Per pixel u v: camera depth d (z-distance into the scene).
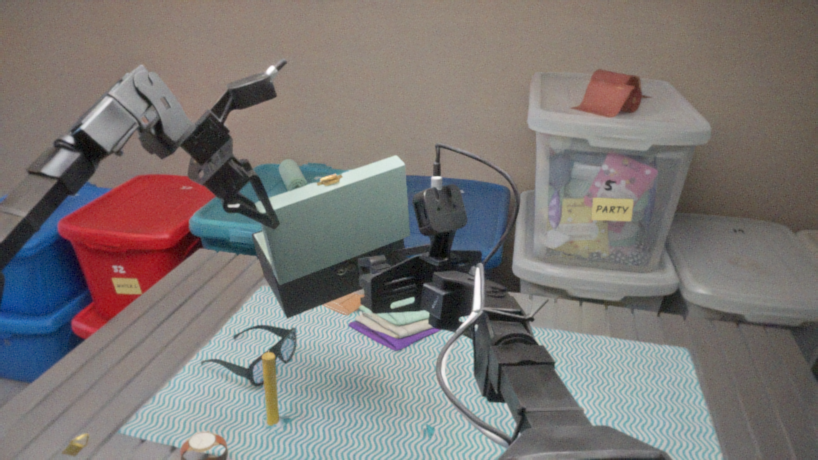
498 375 0.501
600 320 1.427
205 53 2.366
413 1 2.154
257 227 1.858
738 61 2.030
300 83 2.342
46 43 2.474
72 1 2.385
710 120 2.118
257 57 2.334
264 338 1.324
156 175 2.470
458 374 1.231
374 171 0.812
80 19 2.408
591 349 1.320
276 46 2.305
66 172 0.590
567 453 0.372
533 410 0.431
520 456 0.370
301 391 1.170
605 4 2.043
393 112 2.318
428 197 0.660
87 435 1.042
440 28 2.172
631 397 1.179
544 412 0.430
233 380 1.194
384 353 1.289
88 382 1.173
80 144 0.606
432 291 0.657
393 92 2.290
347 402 1.147
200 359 1.250
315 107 2.367
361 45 2.246
